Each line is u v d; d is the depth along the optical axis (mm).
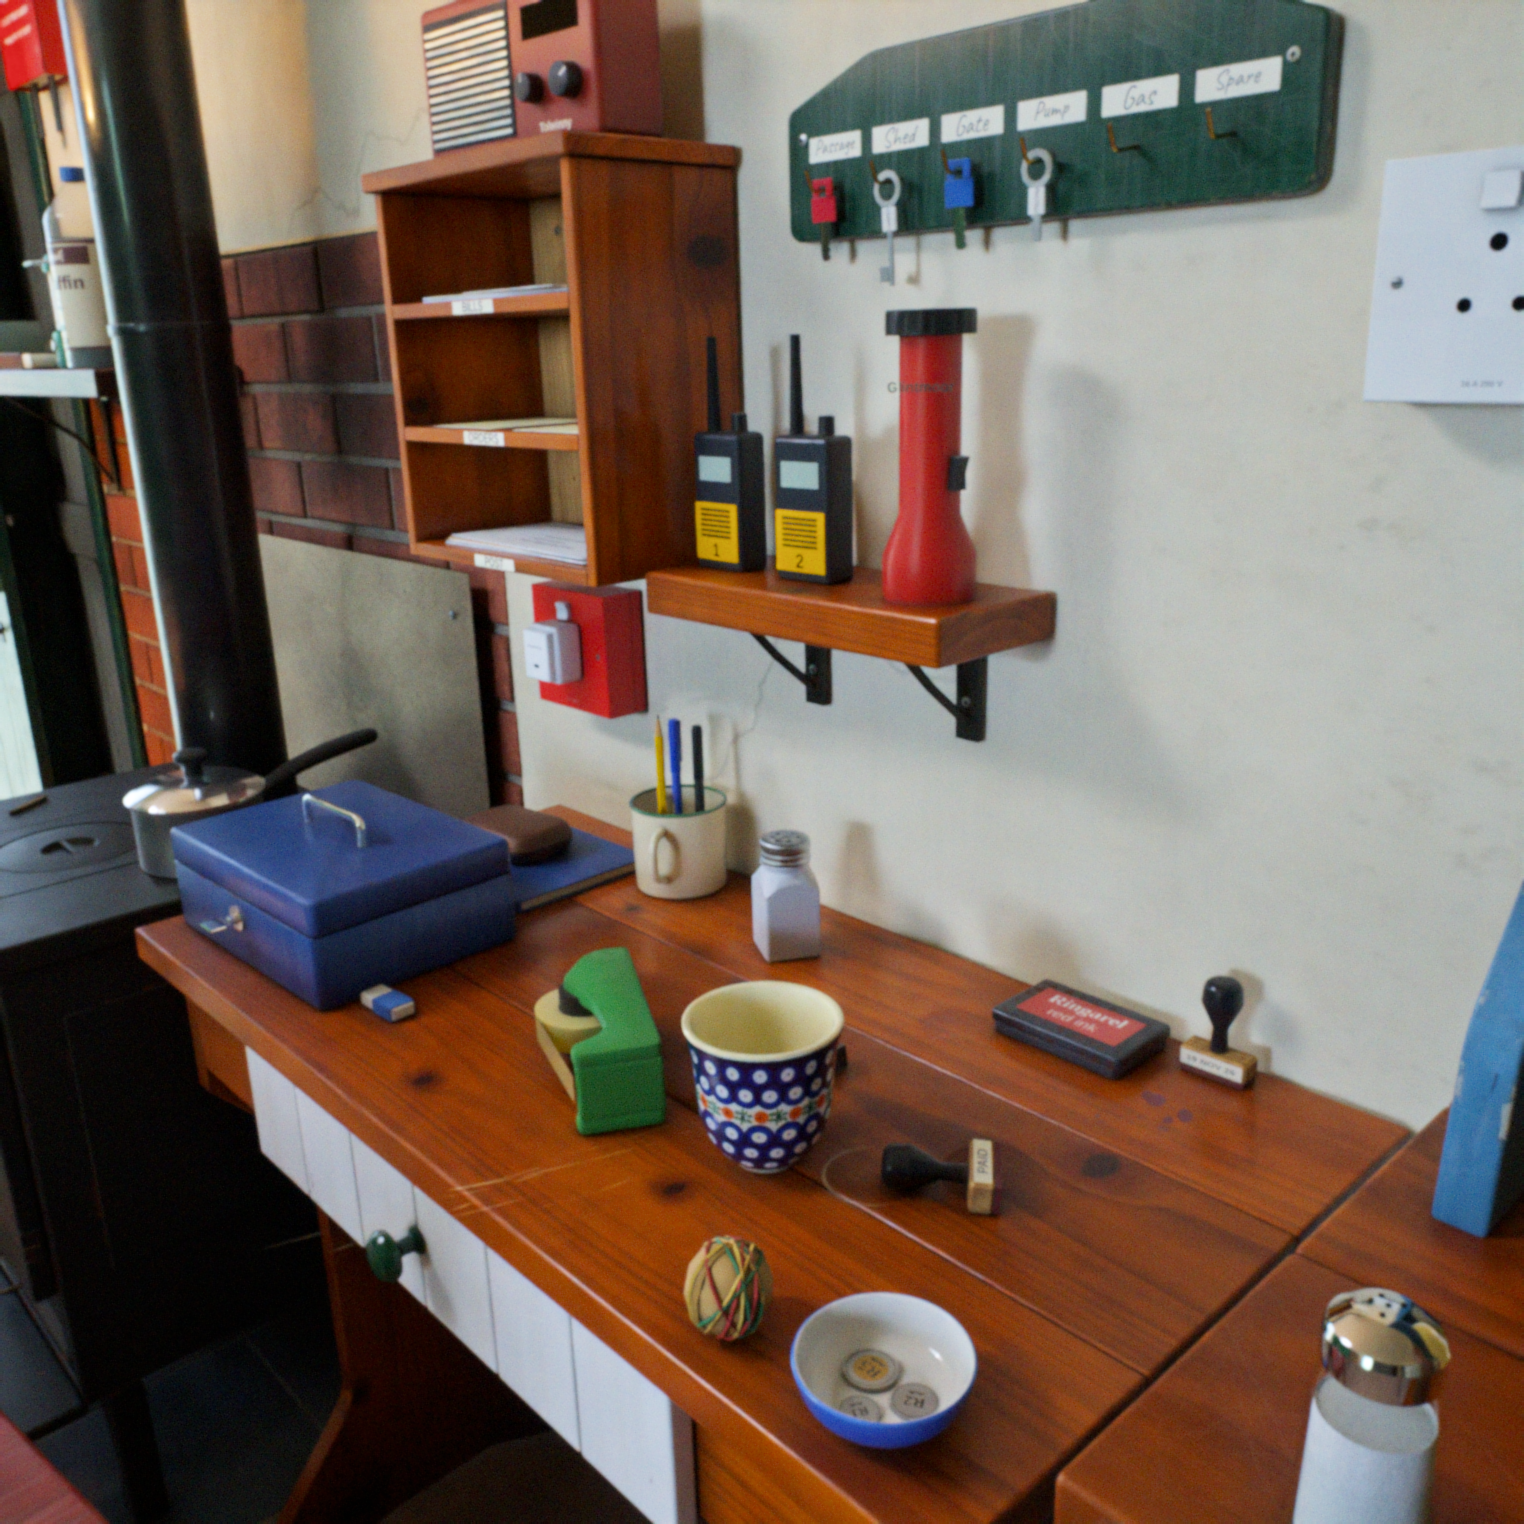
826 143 980
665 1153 829
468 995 1039
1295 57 730
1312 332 776
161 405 1476
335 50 1479
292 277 1661
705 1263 662
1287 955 874
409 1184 885
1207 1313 681
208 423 1499
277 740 1636
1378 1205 567
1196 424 841
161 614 1559
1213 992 872
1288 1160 803
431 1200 864
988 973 1048
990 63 868
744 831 1255
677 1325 684
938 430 875
